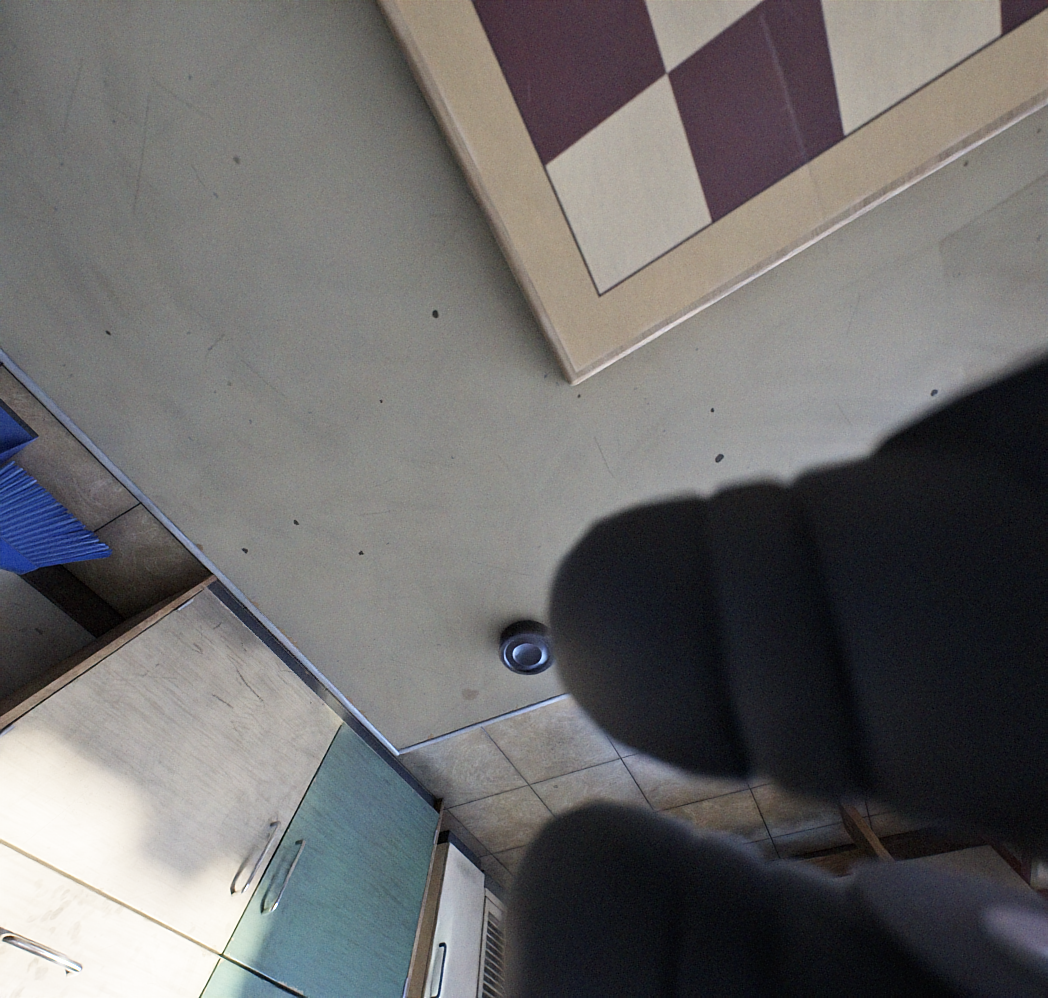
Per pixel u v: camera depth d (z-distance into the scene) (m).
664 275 0.118
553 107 0.102
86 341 0.139
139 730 0.771
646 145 0.105
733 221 0.112
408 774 1.435
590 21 0.095
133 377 0.144
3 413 0.888
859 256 0.123
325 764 1.107
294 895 0.896
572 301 0.122
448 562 0.176
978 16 0.094
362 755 1.237
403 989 1.034
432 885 1.427
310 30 0.104
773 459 0.152
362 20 0.103
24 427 0.902
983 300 0.128
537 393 0.143
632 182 0.109
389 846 1.185
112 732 0.734
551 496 0.161
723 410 0.145
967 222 0.119
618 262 0.117
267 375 0.143
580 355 0.128
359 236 0.124
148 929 0.671
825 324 0.132
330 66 0.107
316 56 0.106
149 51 0.107
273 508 0.166
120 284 0.131
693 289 0.119
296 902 0.893
